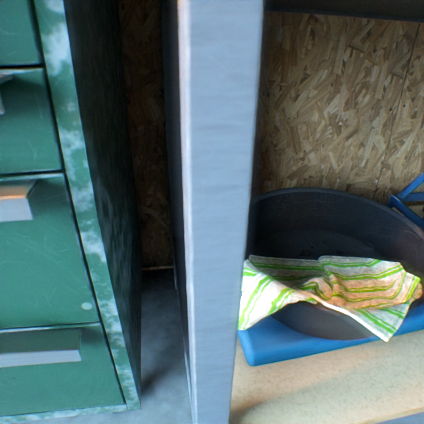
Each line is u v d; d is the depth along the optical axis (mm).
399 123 859
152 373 715
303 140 843
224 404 344
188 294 275
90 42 324
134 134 765
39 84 252
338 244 728
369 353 537
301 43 714
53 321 388
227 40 160
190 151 189
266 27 685
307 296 455
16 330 388
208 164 195
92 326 402
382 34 727
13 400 462
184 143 200
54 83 254
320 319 470
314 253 700
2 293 354
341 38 720
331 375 503
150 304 892
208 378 311
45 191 300
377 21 710
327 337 498
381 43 738
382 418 449
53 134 275
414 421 486
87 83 305
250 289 477
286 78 751
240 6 152
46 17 229
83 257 348
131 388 488
